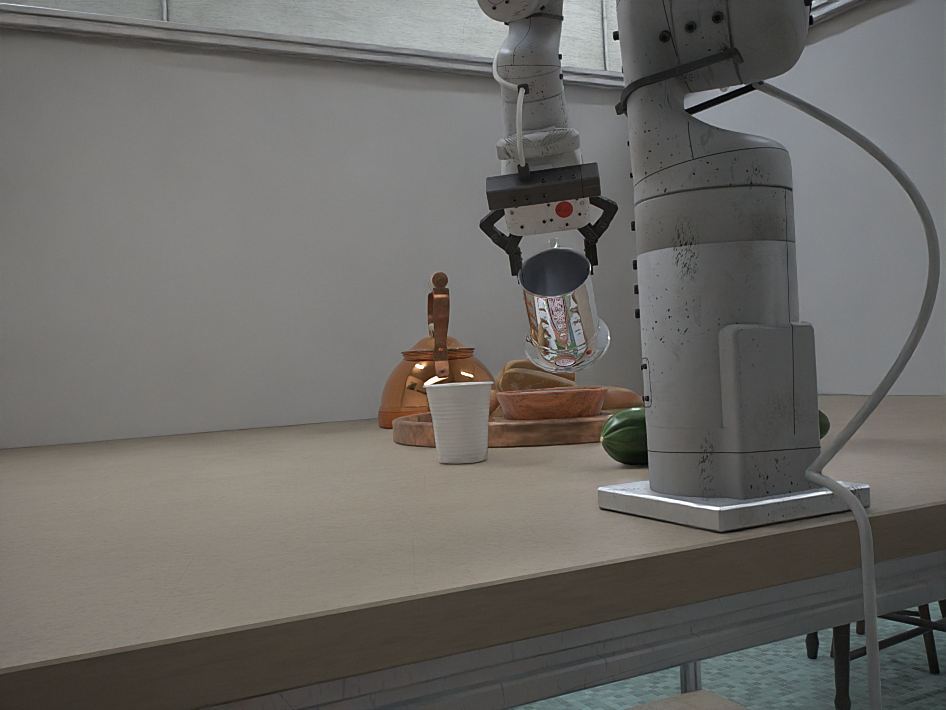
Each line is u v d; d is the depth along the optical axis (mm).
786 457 515
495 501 633
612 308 1975
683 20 516
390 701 401
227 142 1614
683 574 452
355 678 386
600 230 1109
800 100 561
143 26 1531
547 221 1092
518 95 996
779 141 1743
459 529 535
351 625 375
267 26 4033
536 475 760
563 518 552
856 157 1589
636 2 522
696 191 512
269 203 1645
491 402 1181
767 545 477
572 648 436
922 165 1477
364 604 379
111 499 758
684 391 520
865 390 1598
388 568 443
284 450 1135
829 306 1658
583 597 426
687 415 519
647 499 533
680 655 463
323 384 1683
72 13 1478
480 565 438
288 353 1655
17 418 1457
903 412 1189
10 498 803
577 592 424
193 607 389
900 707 2414
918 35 1471
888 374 494
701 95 1928
